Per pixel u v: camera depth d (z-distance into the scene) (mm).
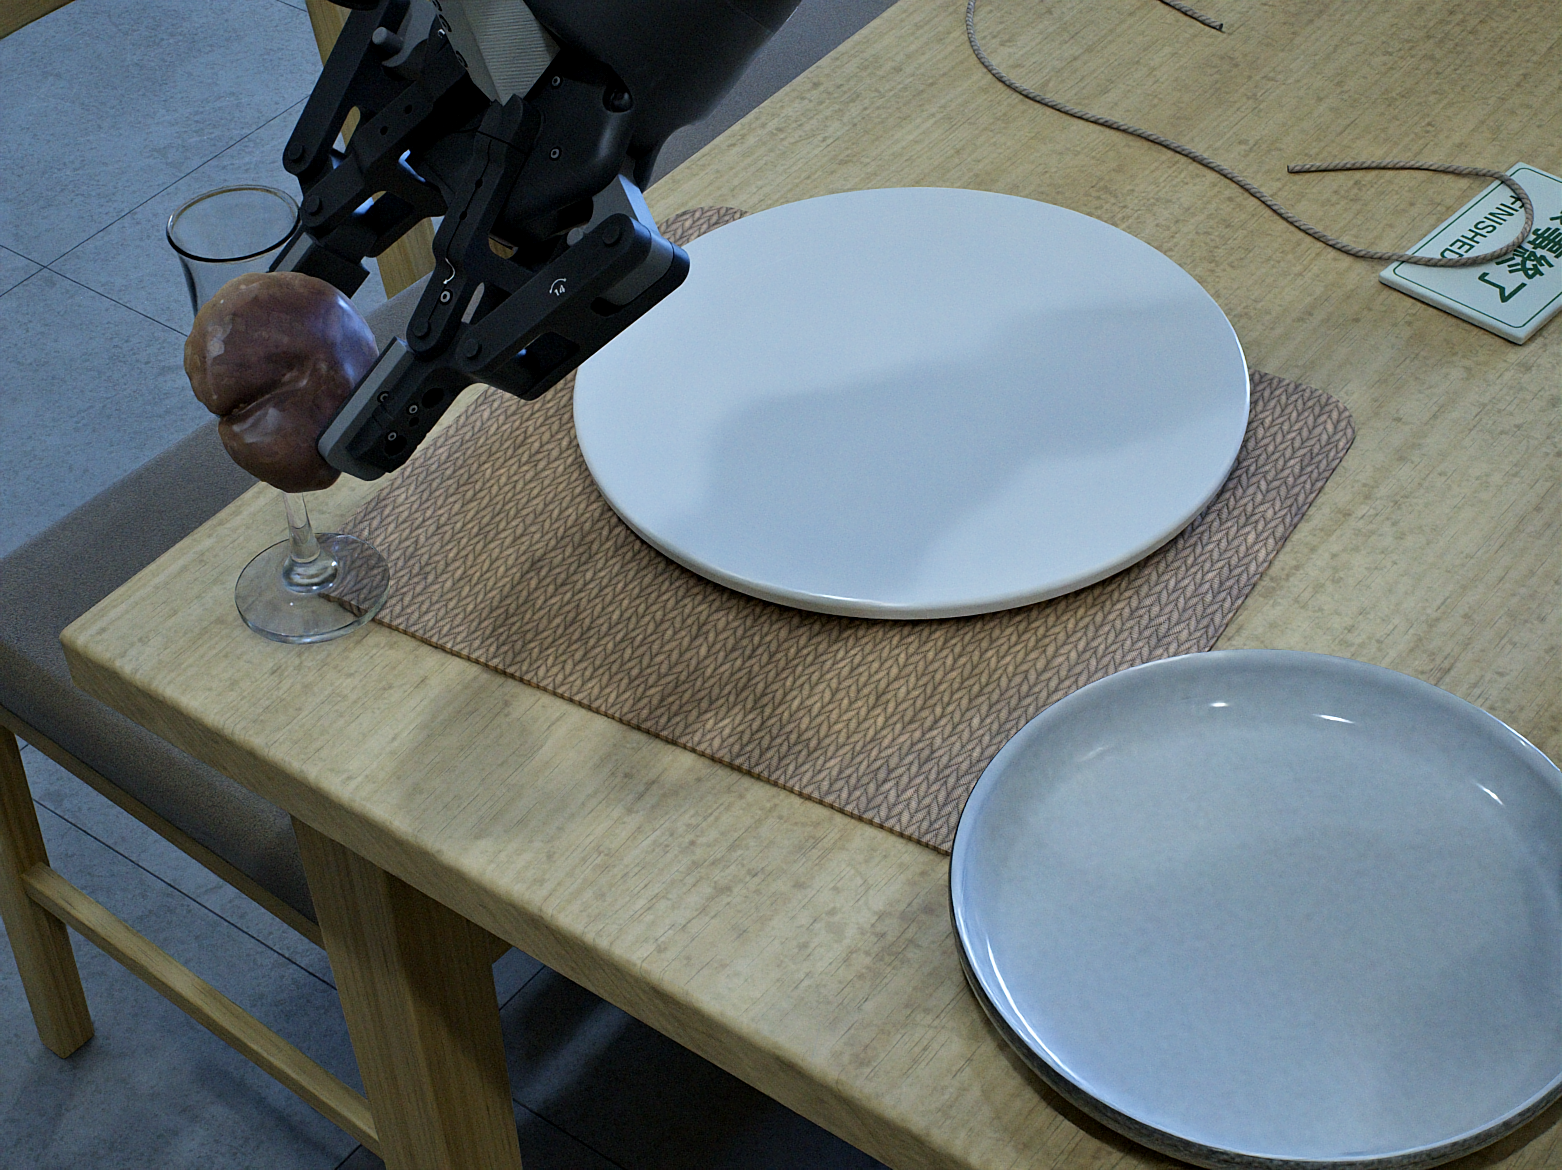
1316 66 1282
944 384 1093
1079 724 943
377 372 705
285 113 2628
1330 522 1045
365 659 1012
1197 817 924
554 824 947
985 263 1152
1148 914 894
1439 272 1151
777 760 961
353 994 1178
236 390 707
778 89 1806
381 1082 1217
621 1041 1784
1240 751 946
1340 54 1288
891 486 1048
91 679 1033
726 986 891
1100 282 1139
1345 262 1167
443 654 1012
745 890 921
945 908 911
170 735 1018
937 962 894
